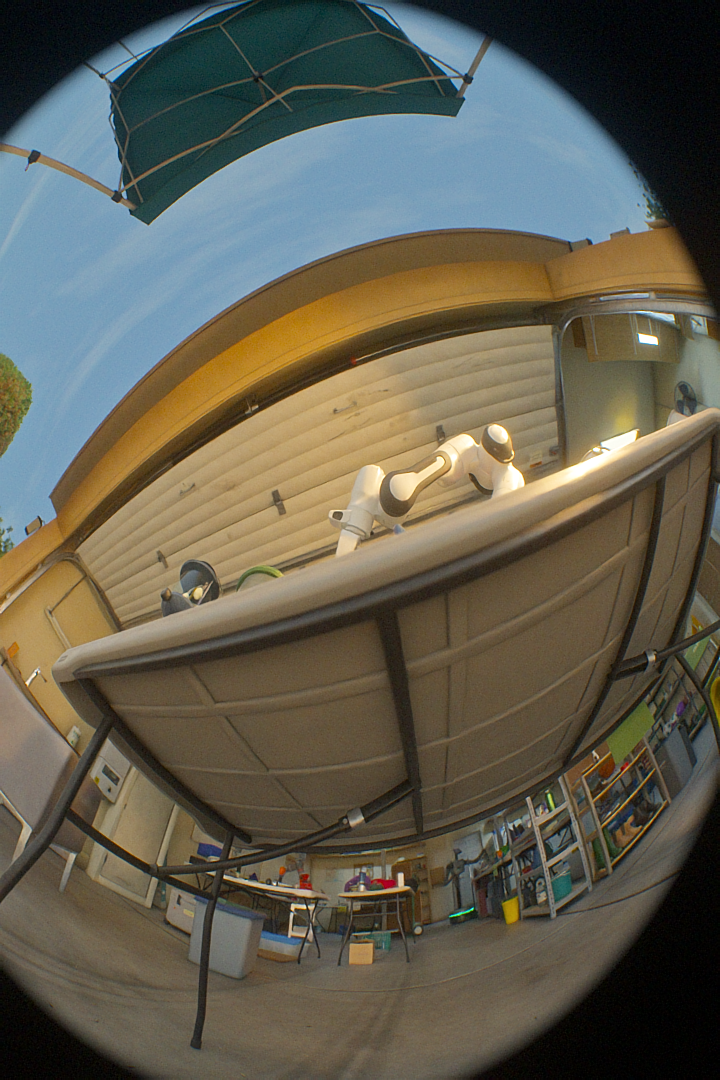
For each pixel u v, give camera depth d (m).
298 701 0.290
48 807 0.480
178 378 1.973
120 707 0.379
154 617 2.446
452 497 1.699
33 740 0.602
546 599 0.214
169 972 0.353
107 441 2.233
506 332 1.117
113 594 2.416
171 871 0.308
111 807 1.745
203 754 0.399
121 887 1.223
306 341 1.288
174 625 0.258
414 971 0.644
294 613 0.223
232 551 2.041
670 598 0.172
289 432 1.597
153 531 1.997
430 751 0.322
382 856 3.832
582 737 0.314
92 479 1.726
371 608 0.195
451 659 0.247
